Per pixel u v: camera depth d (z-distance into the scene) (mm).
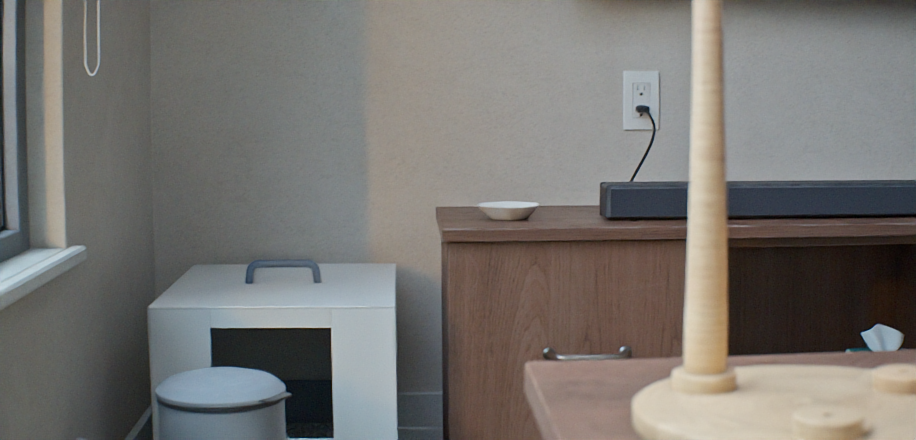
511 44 2597
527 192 2624
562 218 2351
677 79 2616
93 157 2083
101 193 2140
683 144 2628
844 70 2627
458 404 2239
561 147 2619
